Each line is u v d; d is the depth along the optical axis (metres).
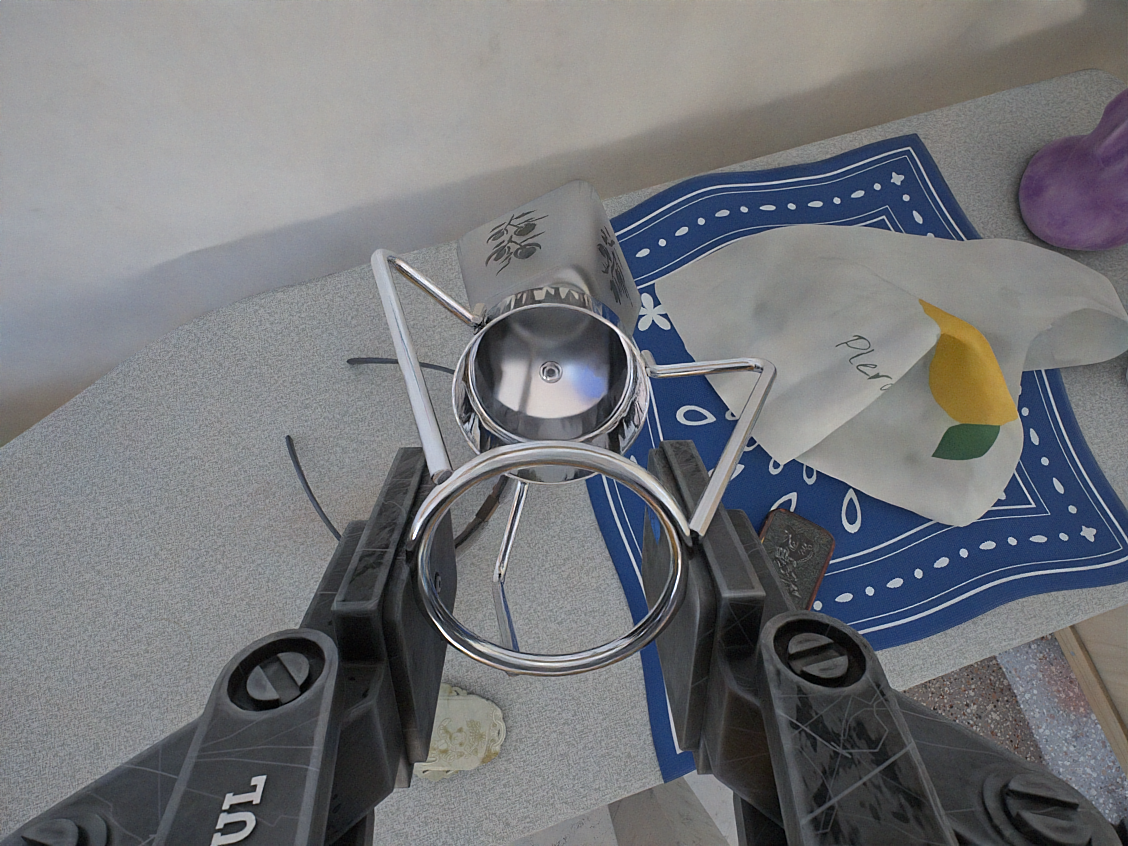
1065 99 0.485
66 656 0.354
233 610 0.364
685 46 0.413
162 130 0.346
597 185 0.532
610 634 0.367
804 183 0.453
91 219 0.390
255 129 0.365
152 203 0.393
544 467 0.141
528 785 0.344
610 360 0.141
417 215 0.491
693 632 0.075
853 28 0.449
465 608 0.368
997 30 0.507
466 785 0.343
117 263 0.434
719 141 0.529
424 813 0.338
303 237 0.472
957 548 0.386
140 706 0.349
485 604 0.369
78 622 0.360
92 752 0.342
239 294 0.515
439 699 0.347
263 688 0.062
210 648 0.358
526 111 0.422
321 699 0.060
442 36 0.347
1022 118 0.479
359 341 0.412
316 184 0.424
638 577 0.375
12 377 0.522
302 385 0.403
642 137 0.490
